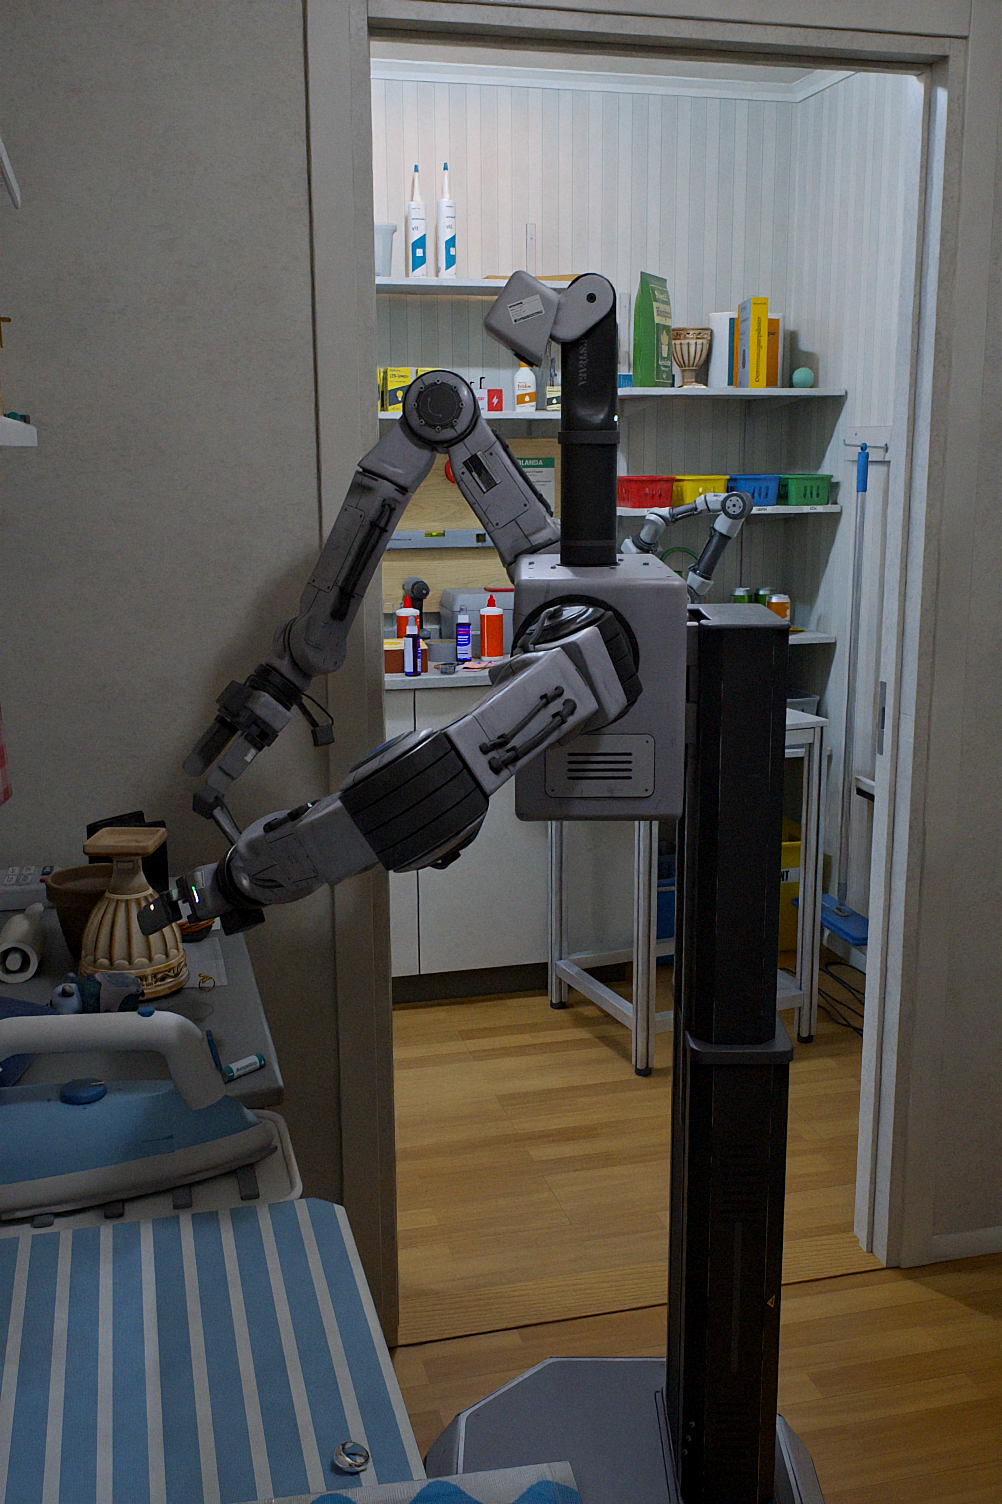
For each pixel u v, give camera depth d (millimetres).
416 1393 2321
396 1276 2417
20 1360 971
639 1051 3461
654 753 1445
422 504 4173
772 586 4530
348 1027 2295
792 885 4284
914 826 2495
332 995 2291
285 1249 1104
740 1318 1632
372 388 2120
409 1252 2728
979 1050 2623
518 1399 1912
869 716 4052
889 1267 2668
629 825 3937
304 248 2059
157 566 2094
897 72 2291
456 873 3838
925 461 2374
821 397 4216
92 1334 999
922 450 2381
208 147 2001
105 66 1949
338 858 1166
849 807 4014
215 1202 1217
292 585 2148
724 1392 1651
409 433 1805
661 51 2179
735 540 4469
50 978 1722
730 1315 1631
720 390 3965
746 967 1561
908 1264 2663
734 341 4197
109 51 1946
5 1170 1176
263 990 2260
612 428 1526
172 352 2042
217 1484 854
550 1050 3635
